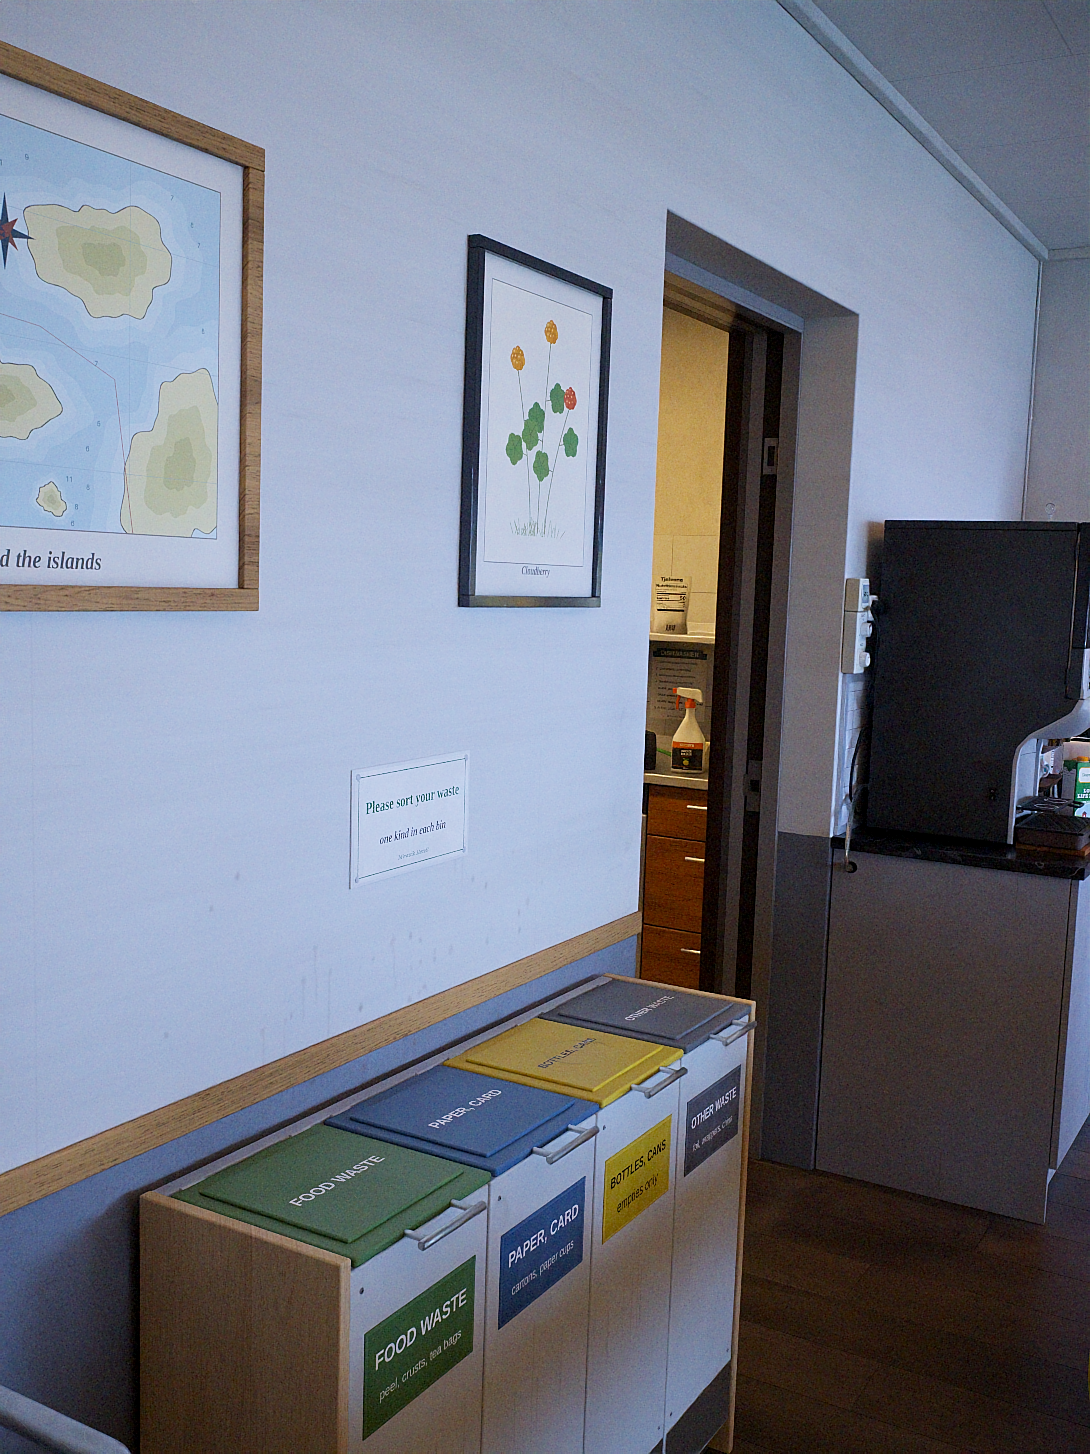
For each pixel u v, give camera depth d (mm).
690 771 4477
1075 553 3342
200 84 1528
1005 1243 3297
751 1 2729
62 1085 1484
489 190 2019
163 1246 1552
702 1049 2195
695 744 4464
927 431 3994
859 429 3490
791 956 3652
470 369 1997
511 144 2057
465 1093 1895
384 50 1790
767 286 3131
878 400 3597
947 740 3536
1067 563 3357
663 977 4502
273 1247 1468
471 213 1986
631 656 2530
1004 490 4845
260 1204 1546
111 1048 1539
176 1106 1620
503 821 2202
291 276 1679
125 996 1550
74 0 1377
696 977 4443
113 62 1425
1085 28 2997
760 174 2837
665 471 4990
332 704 1815
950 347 4122
